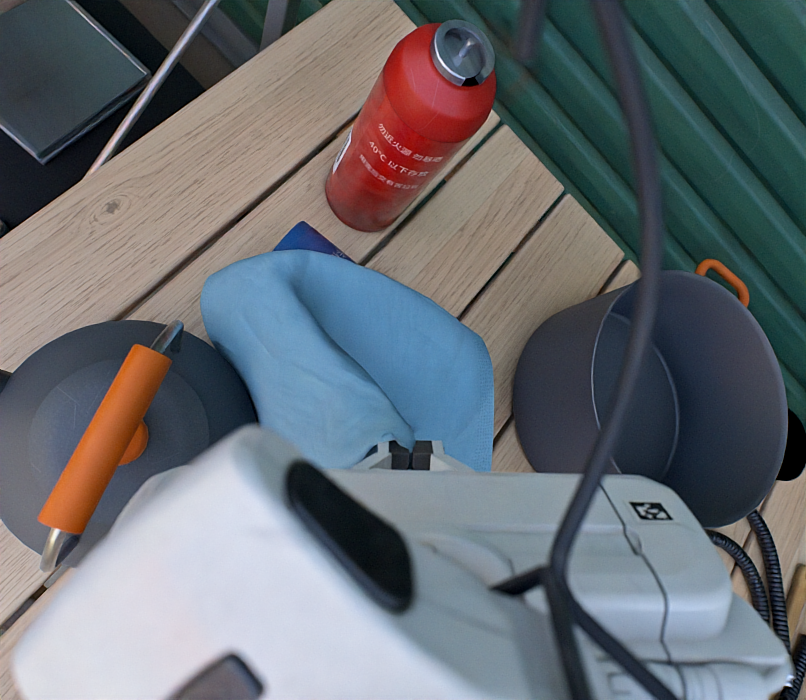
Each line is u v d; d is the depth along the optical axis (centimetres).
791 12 55.0
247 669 9.2
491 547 16.5
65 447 28.5
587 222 56.0
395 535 11.2
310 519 9.4
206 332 41.0
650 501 20.5
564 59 73.9
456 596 10.8
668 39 63.8
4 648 33.5
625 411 12.0
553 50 73.9
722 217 75.3
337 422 28.9
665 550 17.8
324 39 49.1
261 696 9.1
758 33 57.9
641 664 11.5
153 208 41.3
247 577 9.2
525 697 9.3
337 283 36.9
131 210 40.7
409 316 38.5
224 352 37.8
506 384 49.3
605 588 16.0
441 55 29.9
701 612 15.8
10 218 72.1
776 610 53.8
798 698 54.5
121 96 79.4
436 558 11.7
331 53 49.1
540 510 19.7
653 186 10.4
